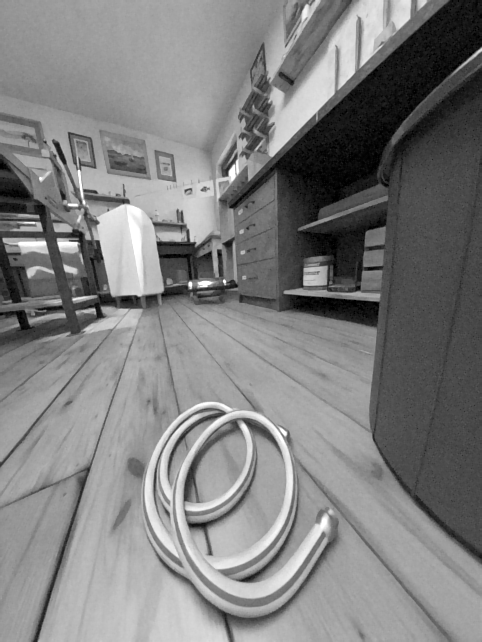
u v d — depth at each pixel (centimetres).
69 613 13.4
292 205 111.5
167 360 60.0
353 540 16.6
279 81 156.8
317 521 16.9
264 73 185.5
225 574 14.4
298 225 116.9
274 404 35.9
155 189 310.6
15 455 28.0
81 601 14.0
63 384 49.1
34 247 130.9
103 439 30.4
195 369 52.4
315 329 79.0
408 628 11.7
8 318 199.6
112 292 198.7
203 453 26.7
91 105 235.1
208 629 12.6
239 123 245.7
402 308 18.4
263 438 28.5
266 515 19.1
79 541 17.8
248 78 213.1
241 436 29.2
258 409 34.9
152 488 21.4
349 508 19.0
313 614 12.9
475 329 12.6
